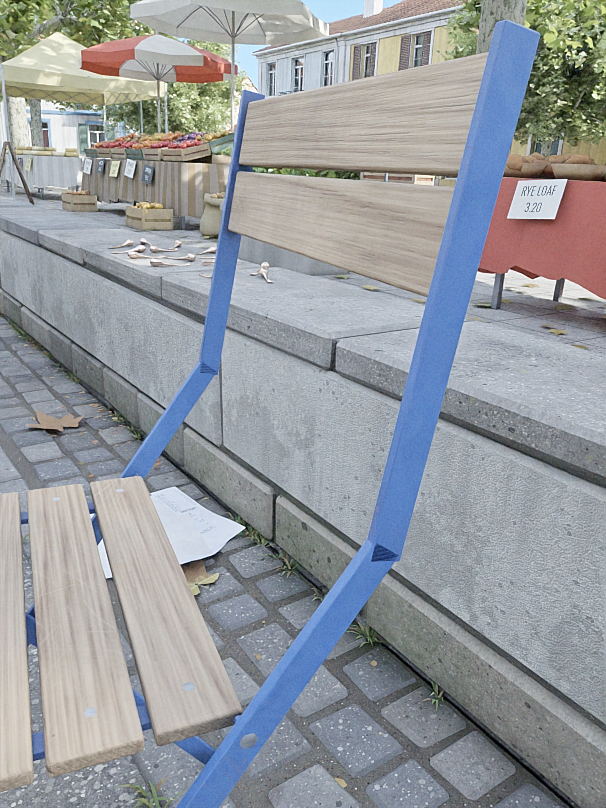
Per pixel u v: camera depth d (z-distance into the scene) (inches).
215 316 27.31
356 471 44.40
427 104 14.35
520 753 36.10
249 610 47.53
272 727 15.44
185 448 67.01
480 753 36.66
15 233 111.40
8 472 66.57
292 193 20.66
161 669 17.17
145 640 18.18
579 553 31.17
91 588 20.27
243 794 33.93
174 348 65.73
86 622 18.78
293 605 48.43
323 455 47.30
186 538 56.10
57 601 19.61
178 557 53.01
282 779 34.86
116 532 23.38
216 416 60.83
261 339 51.33
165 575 21.07
